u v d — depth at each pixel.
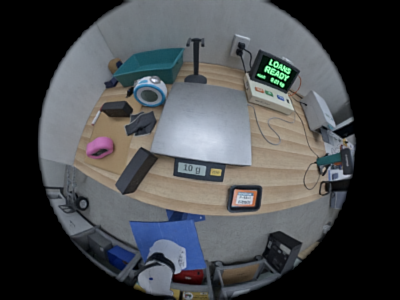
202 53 0.426
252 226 0.923
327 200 0.863
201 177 0.274
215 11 0.192
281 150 0.324
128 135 0.328
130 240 0.808
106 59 0.345
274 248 0.664
